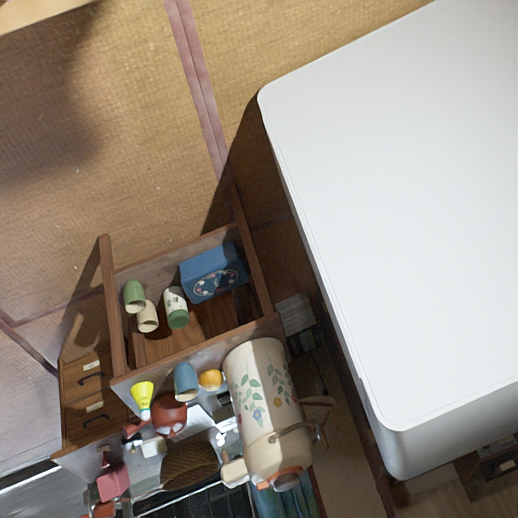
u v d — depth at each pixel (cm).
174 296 165.5
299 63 141.4
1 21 41.1
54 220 154.1
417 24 136.6
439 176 113.7
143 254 176.9
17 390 212.1
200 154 153.3
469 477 195.9
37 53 117.9
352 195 117.2
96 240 165.3
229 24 127.1
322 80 136.2
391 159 119.0
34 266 165.0
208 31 126.7
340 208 116.4
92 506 207.0
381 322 101.8
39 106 127.1
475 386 92.0
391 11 138.9
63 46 118.6
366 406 110.6
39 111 128.0
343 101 130.9
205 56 131.2
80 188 148.6
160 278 163.5
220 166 158.9
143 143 144.2
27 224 152.0
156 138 144.4
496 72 122.7
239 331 138.2
